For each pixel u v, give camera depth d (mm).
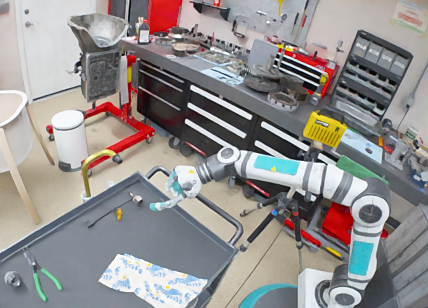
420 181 1176
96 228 674
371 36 1486
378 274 677
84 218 689
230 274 1493
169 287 552
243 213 1796
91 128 2406
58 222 642
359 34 1535
